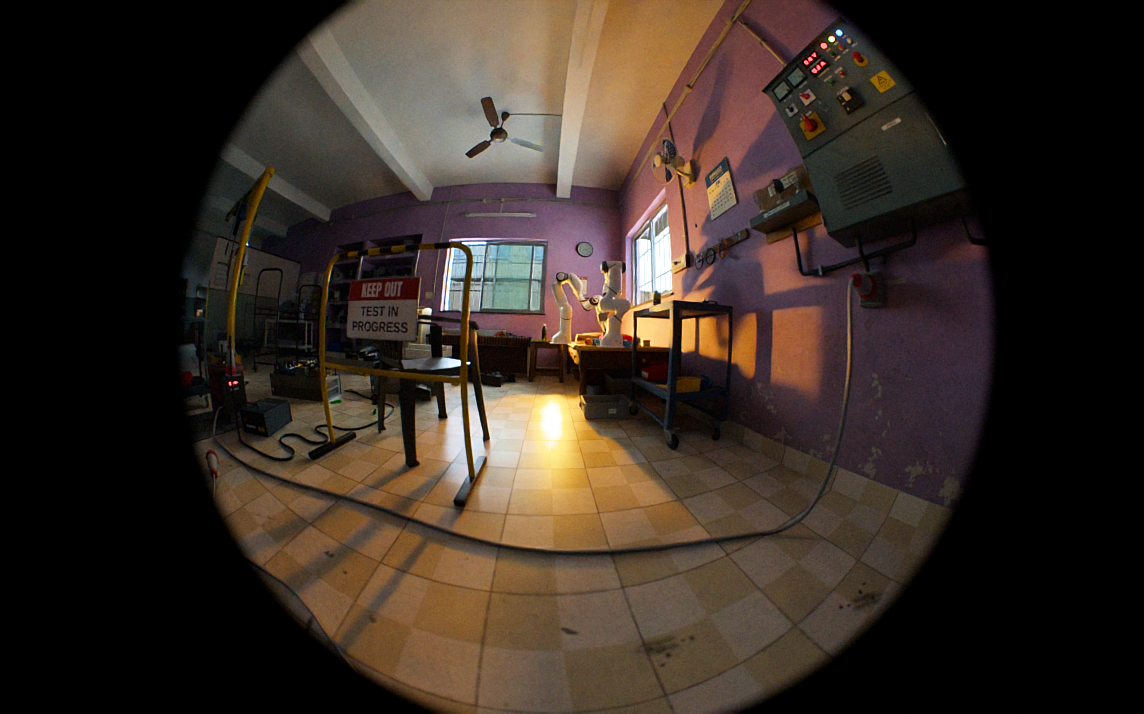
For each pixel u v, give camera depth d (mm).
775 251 905
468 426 744
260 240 2077
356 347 3091
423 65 963
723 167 1175
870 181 255
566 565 409
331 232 2900
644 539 502
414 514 474
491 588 300
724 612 203
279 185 1159
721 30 585
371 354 2314
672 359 1113
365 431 886
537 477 839
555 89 1701
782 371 875
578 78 1383
